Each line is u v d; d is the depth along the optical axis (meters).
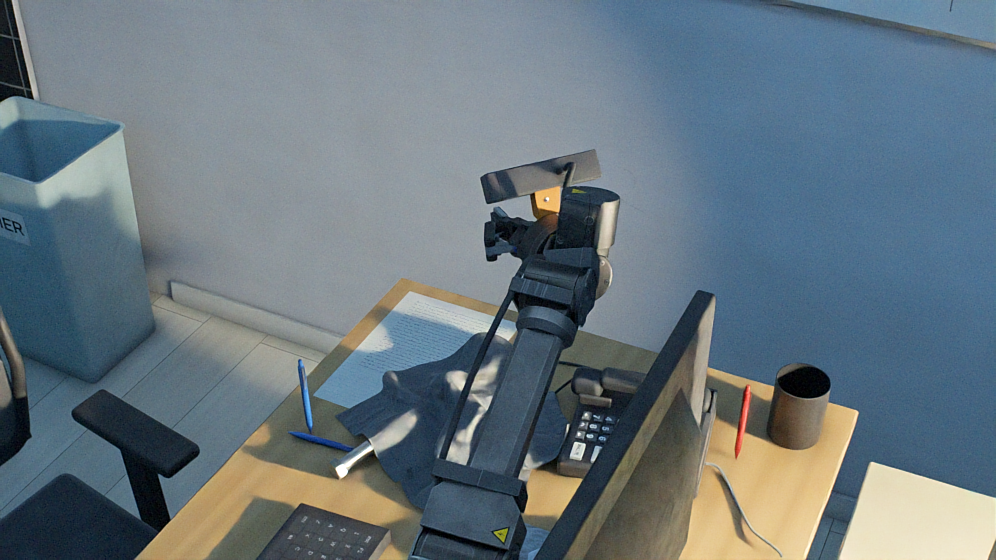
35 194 2.558
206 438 2.758
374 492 1.606
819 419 1.635
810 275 2.233
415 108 2.458
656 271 2.400
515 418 1.013
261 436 1.698
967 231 2.027
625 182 2.316
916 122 1.964
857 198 2.097
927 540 1.512
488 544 0.957
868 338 2.248
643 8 2.091
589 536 0.968
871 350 2.259
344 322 2.933
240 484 1.618
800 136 2.084
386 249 2.724
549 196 1.217
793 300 2.283
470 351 1.817
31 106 2.875
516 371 1.040
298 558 1.486
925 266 2.105
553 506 1.582
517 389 1.029
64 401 2.866
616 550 1.010
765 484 1.607
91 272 2.787
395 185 2.603
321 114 2.589
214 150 2.813
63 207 2.632
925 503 1.568
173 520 1.561
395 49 2.397
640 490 1.056
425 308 1.946
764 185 2.174
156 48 2.716
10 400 1.888
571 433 1.655
